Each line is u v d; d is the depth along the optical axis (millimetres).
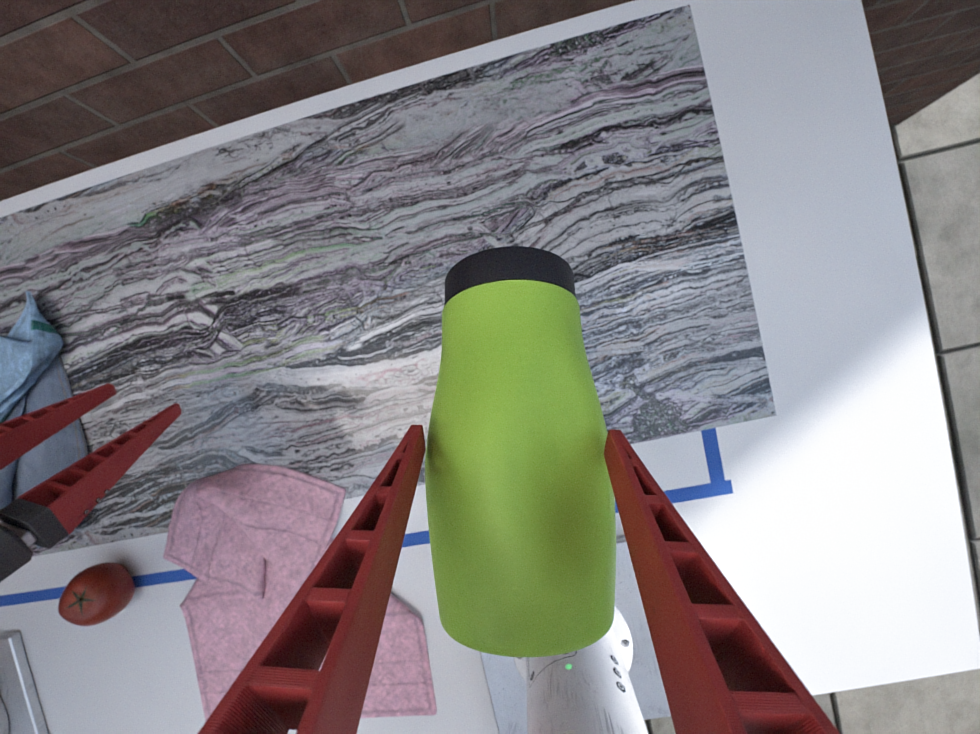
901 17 626
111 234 430
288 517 412
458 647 416
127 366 436
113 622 455
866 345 365
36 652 468
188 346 428
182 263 424
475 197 391
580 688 283
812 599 380
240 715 60
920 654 372
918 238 1087
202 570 432
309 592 75
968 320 1082
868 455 369
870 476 370
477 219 392
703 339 377
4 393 417
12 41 366
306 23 425
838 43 354
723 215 370
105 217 430
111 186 428
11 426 287
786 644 384
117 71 425
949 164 1068
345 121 400
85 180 432
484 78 385
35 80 410
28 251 442
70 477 265
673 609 75
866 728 1159
